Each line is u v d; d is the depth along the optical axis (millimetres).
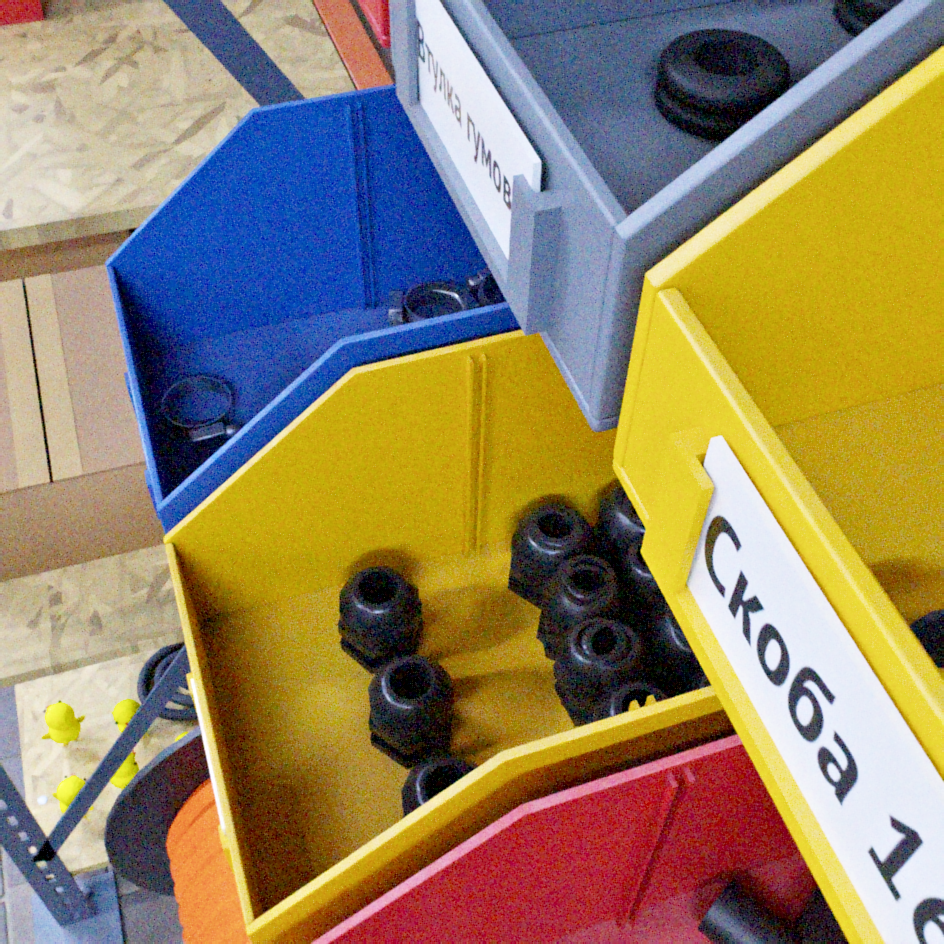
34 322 1067
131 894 1399
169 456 503
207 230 504
